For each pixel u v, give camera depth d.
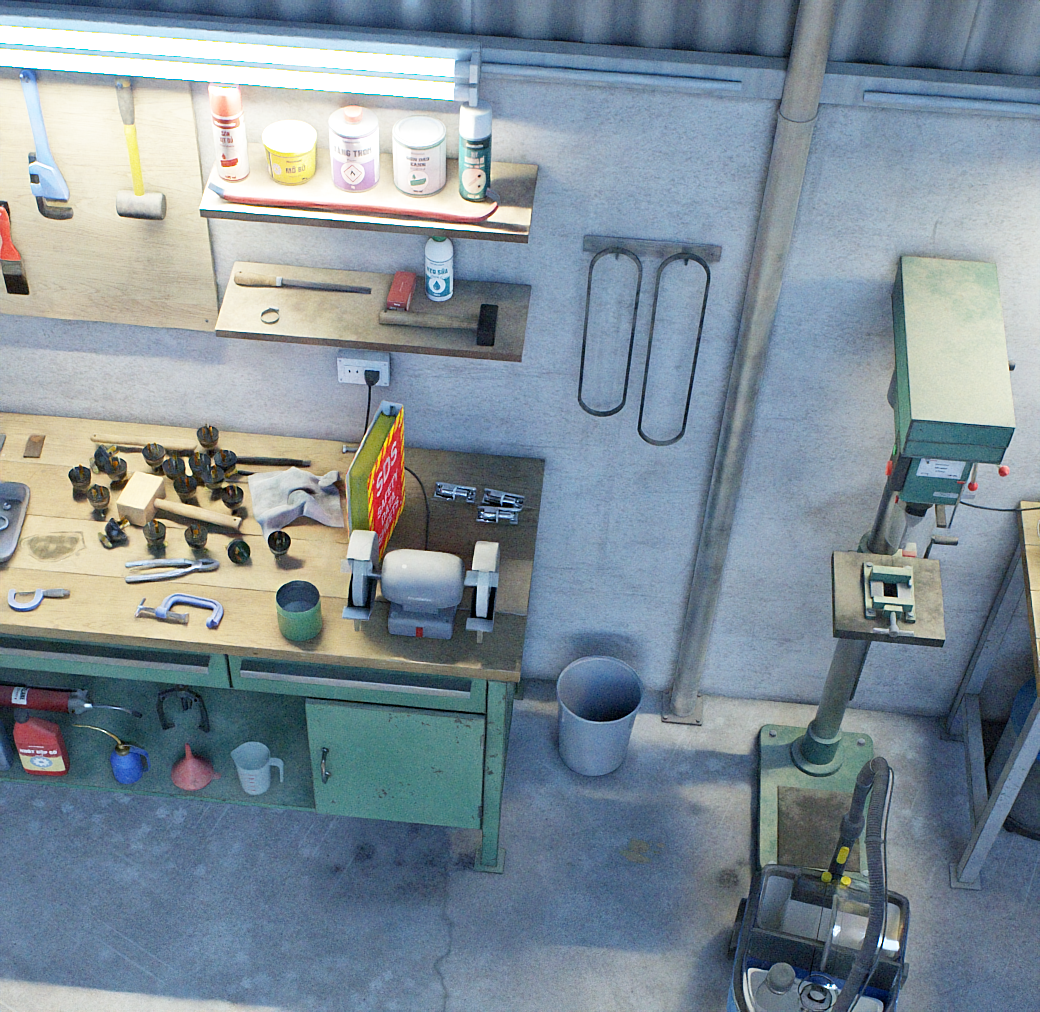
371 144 3.341
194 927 4.344
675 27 3.232
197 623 3.816
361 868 4.456
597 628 4.633
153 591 3.871
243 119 3.338
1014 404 3.847
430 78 3.262
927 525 4.182
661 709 4.780
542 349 3.870
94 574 3.900
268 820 4.541
